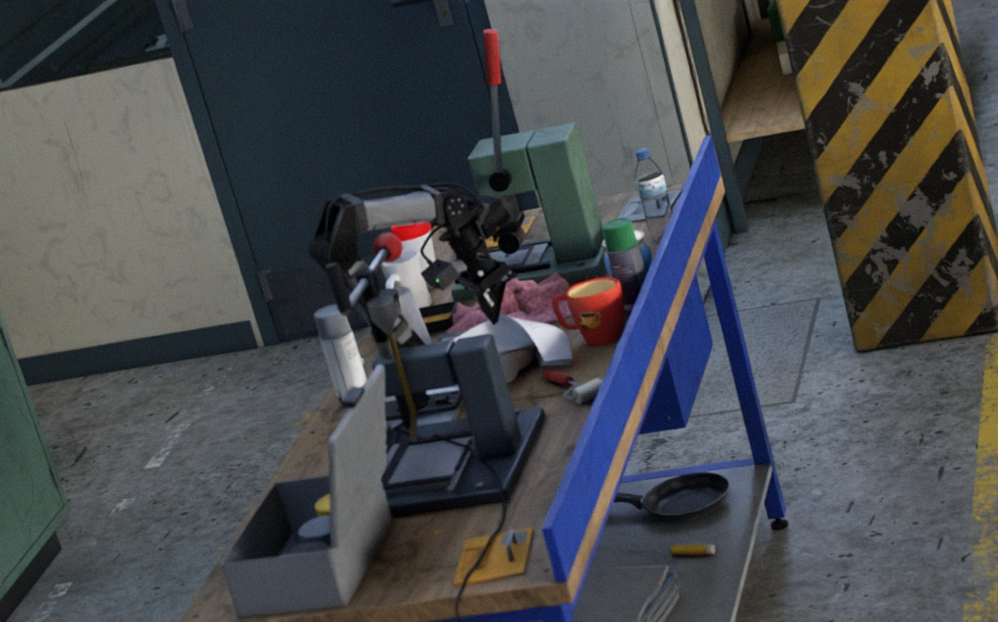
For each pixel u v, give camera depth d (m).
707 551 5.495
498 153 5.200
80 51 9.194
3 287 8.211
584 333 4.896
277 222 7.902
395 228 5.463
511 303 5.146
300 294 7.986
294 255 7.936
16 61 8.693
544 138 5.254
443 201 4.724
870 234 6.646
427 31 7.537
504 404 4.431
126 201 7.986
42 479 6.805
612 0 7.375
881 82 6.472
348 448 4.074
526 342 4.850
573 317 4.896
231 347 8.115
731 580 5.372
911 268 6.660
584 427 4.291
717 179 5.639
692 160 7.557
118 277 8.104
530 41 7.480
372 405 4.199
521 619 4.070
